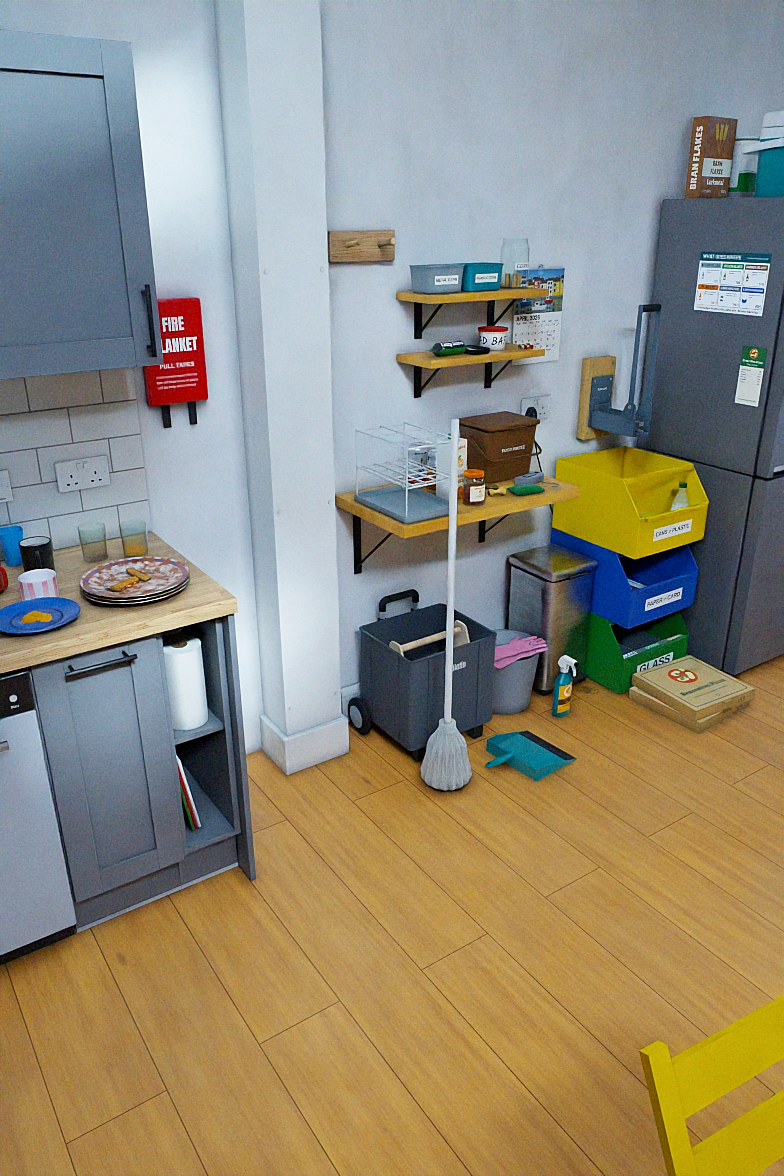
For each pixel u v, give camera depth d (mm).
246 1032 2057
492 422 3043
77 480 2449
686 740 3197
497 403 3251
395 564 3229
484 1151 1789
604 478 3301
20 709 1956
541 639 3385
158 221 2362
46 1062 1984
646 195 3330
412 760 3090
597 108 3065
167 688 2208
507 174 2944
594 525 3400
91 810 2186
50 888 2156
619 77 3075
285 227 2382
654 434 3628
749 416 3241
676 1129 1084
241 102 2253
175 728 2328
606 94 3067
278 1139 1815
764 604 3515
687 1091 1102
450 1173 1748
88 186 1944
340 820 2784
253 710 3081
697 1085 1109
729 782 2957
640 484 3667
